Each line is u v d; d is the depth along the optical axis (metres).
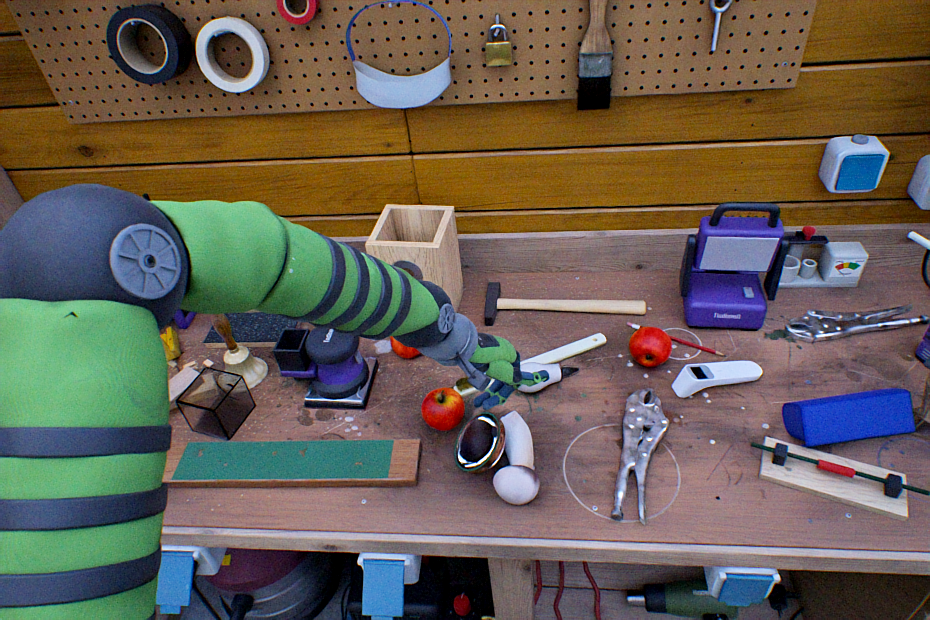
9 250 0.345
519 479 0.885
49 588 0.317
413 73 1.056
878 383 1.019
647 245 1.243
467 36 1.010
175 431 1.073
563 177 1.186
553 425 1.013
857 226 1.187
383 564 0.910
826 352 1.078
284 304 0.511
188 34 1.034
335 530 0.908
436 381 1.107
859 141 1.057
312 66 1.063
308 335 1.049
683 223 1.229
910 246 1.194
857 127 1.076
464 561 1.796
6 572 0.316
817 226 1.198
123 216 0.362
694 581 1.412
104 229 0.352
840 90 1.039
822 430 0.913
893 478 0.855
